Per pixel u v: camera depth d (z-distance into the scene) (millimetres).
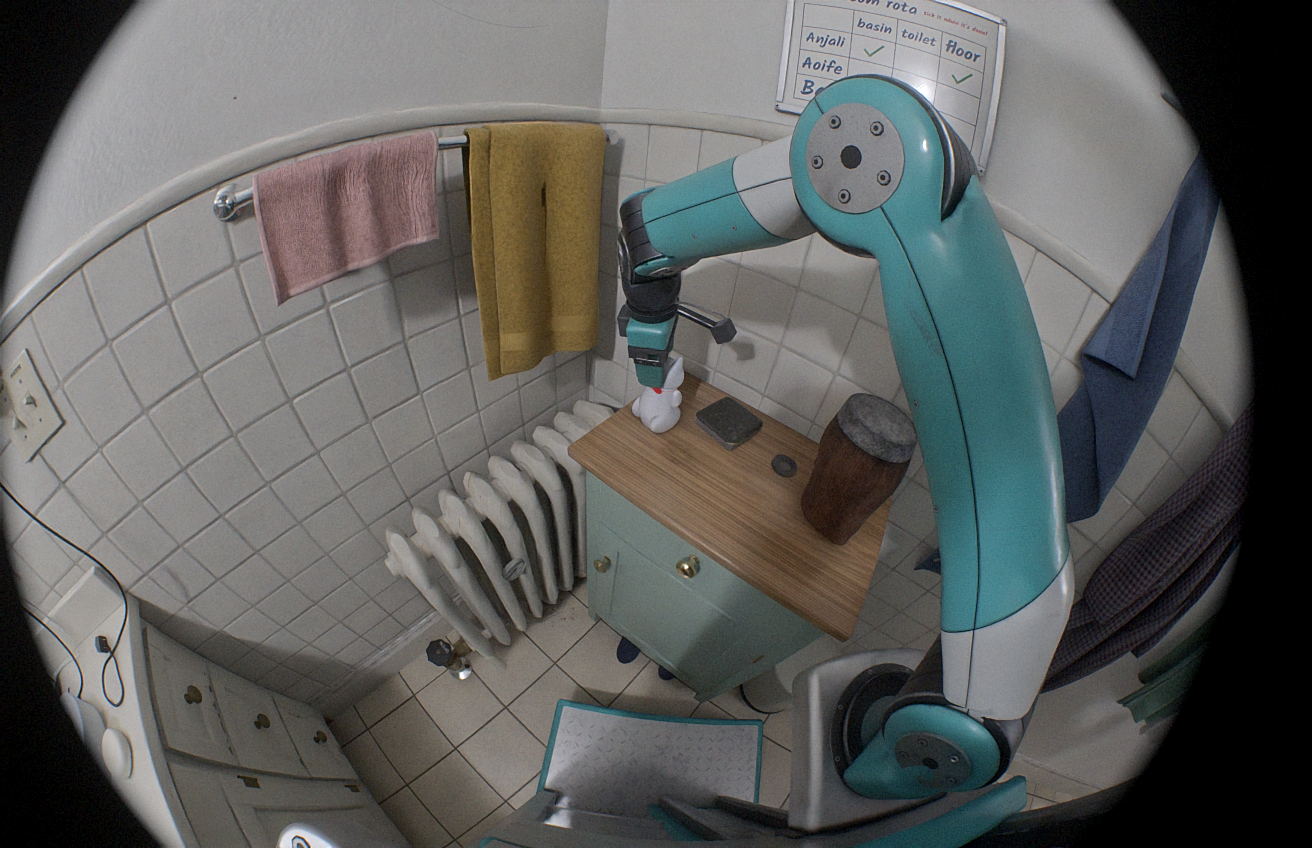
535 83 465
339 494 542
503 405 799
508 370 642
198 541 311
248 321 317
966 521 121
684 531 473
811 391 605
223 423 325
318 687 607
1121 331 160
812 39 309
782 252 528
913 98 91
